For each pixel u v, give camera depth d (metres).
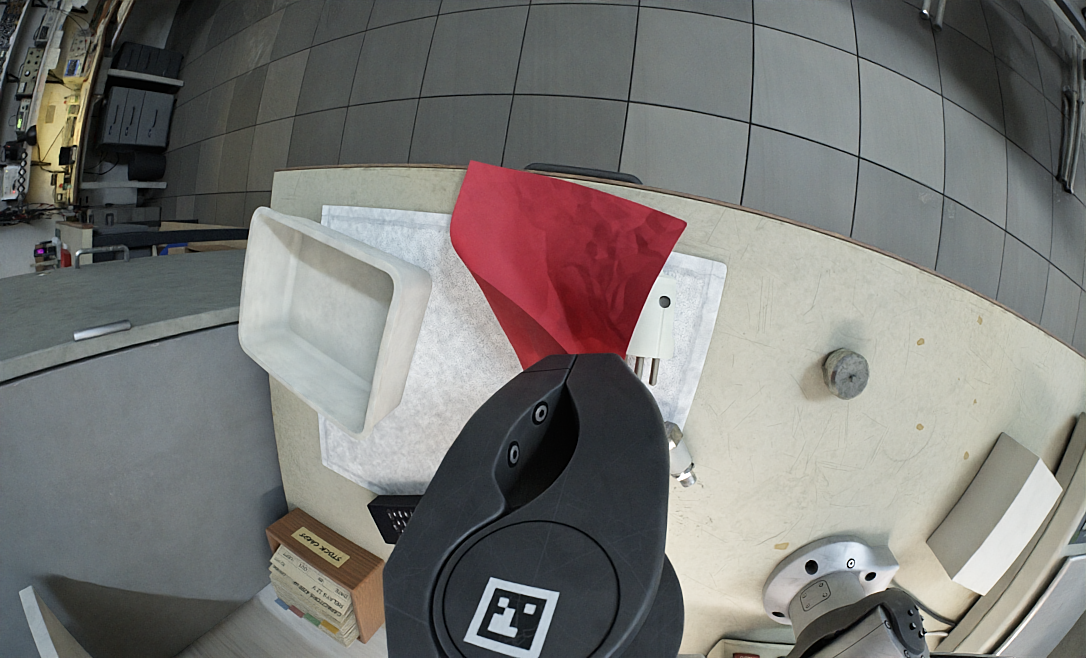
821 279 0.189
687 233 0.215
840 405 0.196
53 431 0.156
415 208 0.274
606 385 0.122
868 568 0.178
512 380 0.138
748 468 0.227
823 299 0.191
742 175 0.831
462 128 1.062
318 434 0.368
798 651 0.159
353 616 0.348
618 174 0.290
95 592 0.167
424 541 0.082
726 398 0.225
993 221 0.513
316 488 0.394
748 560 0.237
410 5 1.021
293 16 1.204
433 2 0.993
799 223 0.188
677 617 0.063
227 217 1.559
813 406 0.204
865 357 0.185
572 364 0.144
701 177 0.871
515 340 0.226
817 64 0.666
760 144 0.794
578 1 0.853
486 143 1.047
